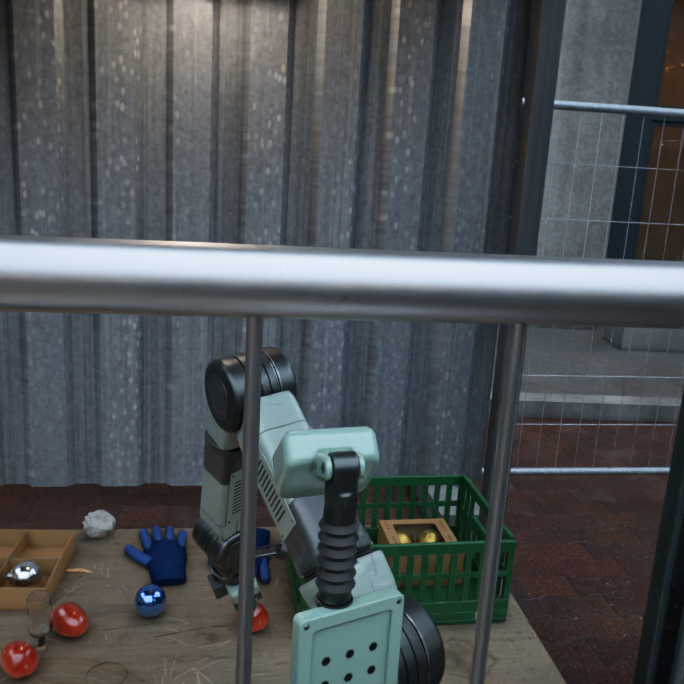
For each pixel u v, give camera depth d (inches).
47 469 67.75
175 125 62.21
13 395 66.31
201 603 58.55
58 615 53.35
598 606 121.70
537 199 66.13
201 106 62.13
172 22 60.39
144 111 62.16
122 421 67.63
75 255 9.10
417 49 63.38
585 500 159.06
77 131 61.83
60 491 149.17
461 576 56.92
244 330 67.15
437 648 33.95
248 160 63.68
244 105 62.86
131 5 59.61
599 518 151.47
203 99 62.02
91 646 52.96
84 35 60.19
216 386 39.29
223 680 50.43
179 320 66.14
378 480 66.48
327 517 26.72
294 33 62.25
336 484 26.20
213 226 64.94
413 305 9.77
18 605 56.40
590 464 177.75
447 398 71.40
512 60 65.23
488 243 68.88
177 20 60.32
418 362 70.74
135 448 68.40
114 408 67.25
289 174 64.98
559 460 179.08
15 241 9.17
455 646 55.29
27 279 8.98
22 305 9.16
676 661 50.71
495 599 57.92
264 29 61.37
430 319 10.05
